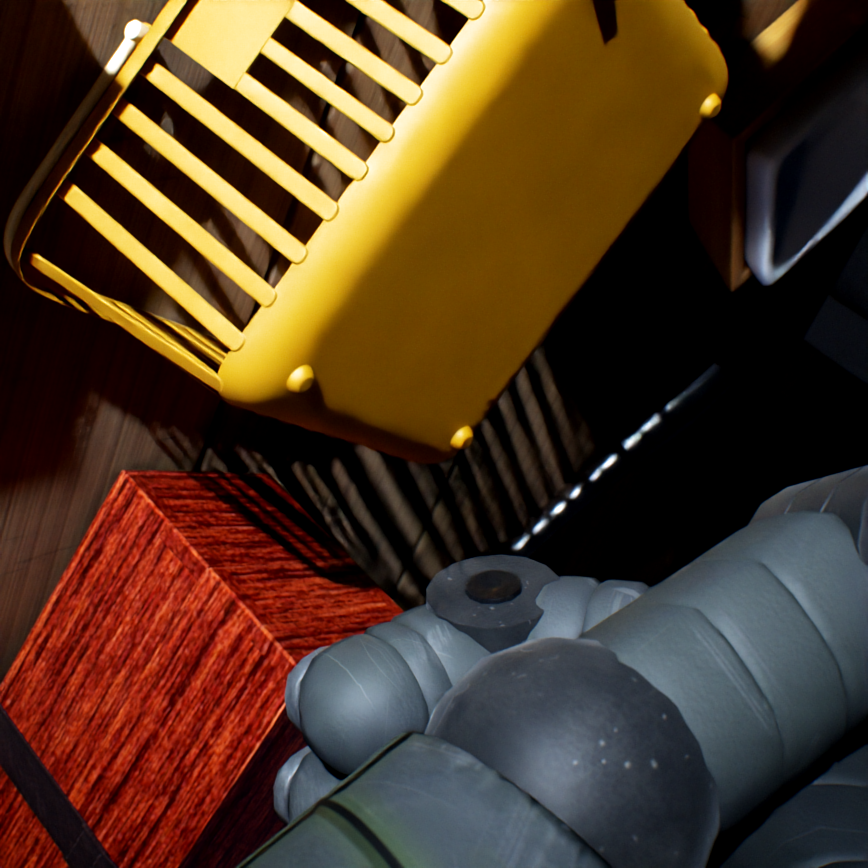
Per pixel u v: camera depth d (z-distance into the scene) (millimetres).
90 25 326
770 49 524
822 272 739
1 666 453
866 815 104
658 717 93
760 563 103
